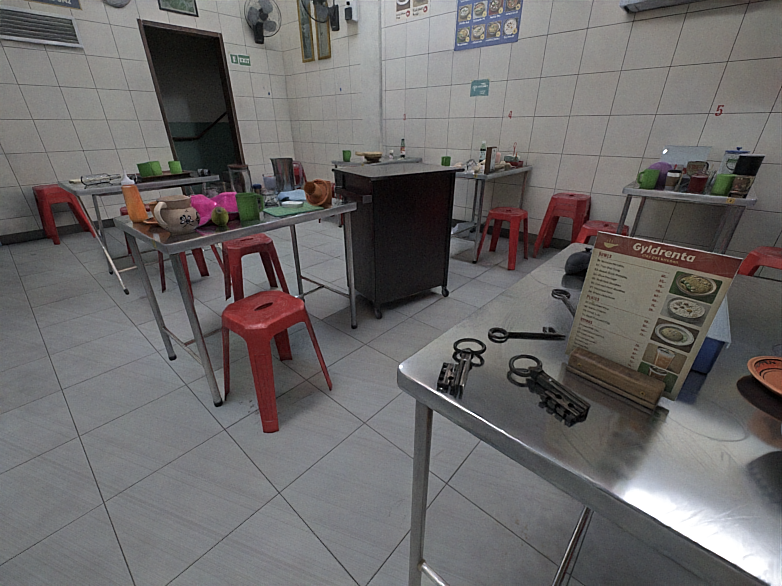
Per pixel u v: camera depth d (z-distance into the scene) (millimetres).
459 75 3441
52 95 3485
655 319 460
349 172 1915
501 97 3248
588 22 2652
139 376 1679
